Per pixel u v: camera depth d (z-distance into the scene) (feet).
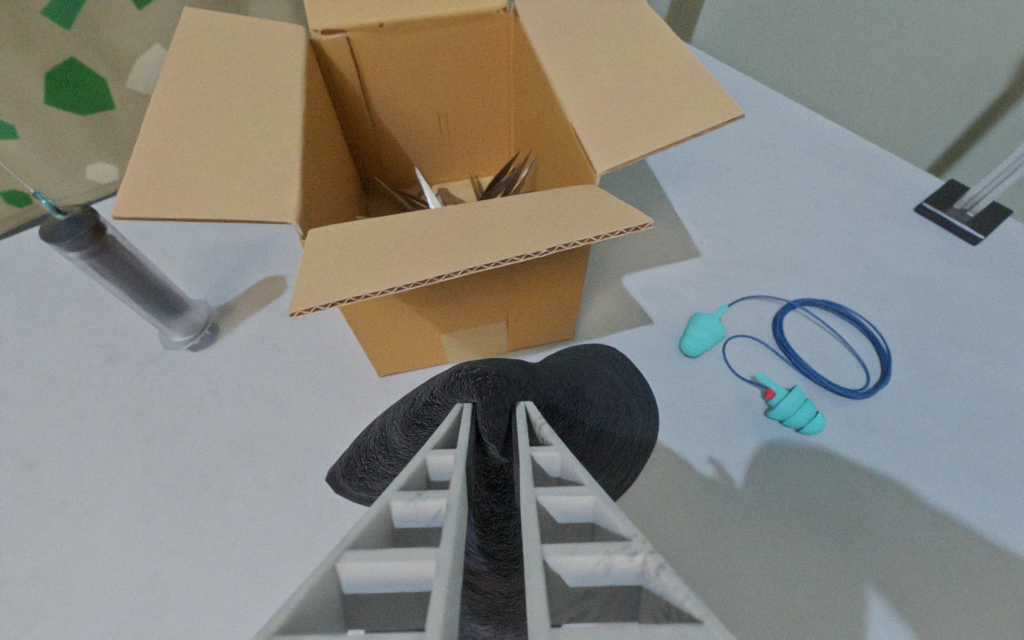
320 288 0.580
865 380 1.146
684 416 1.100
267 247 1.405
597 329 1.234
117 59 1.346
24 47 1.197
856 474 1.023
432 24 1.105
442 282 0.886
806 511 0.982
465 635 0.537
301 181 0.762
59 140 1.364
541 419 0.328
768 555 0.938
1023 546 0.942
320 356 1.198
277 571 0.931
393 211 1.452
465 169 1.494
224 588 0.916
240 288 1.321
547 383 0.421
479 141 1.415
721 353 1.191
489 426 0.321
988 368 1.160
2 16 1.140
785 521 0.972
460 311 0.983
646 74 0.836
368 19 1.070
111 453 1.065
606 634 0.168
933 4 1.956
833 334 1.219
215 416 1.112
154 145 0.717
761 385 1.090
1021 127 1.928
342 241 0.669
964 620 0.875
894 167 1.575
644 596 0.209
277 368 1.180
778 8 2.440
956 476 1.018
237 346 1.217
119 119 1.435
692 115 0.750
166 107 0.773
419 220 0.699
